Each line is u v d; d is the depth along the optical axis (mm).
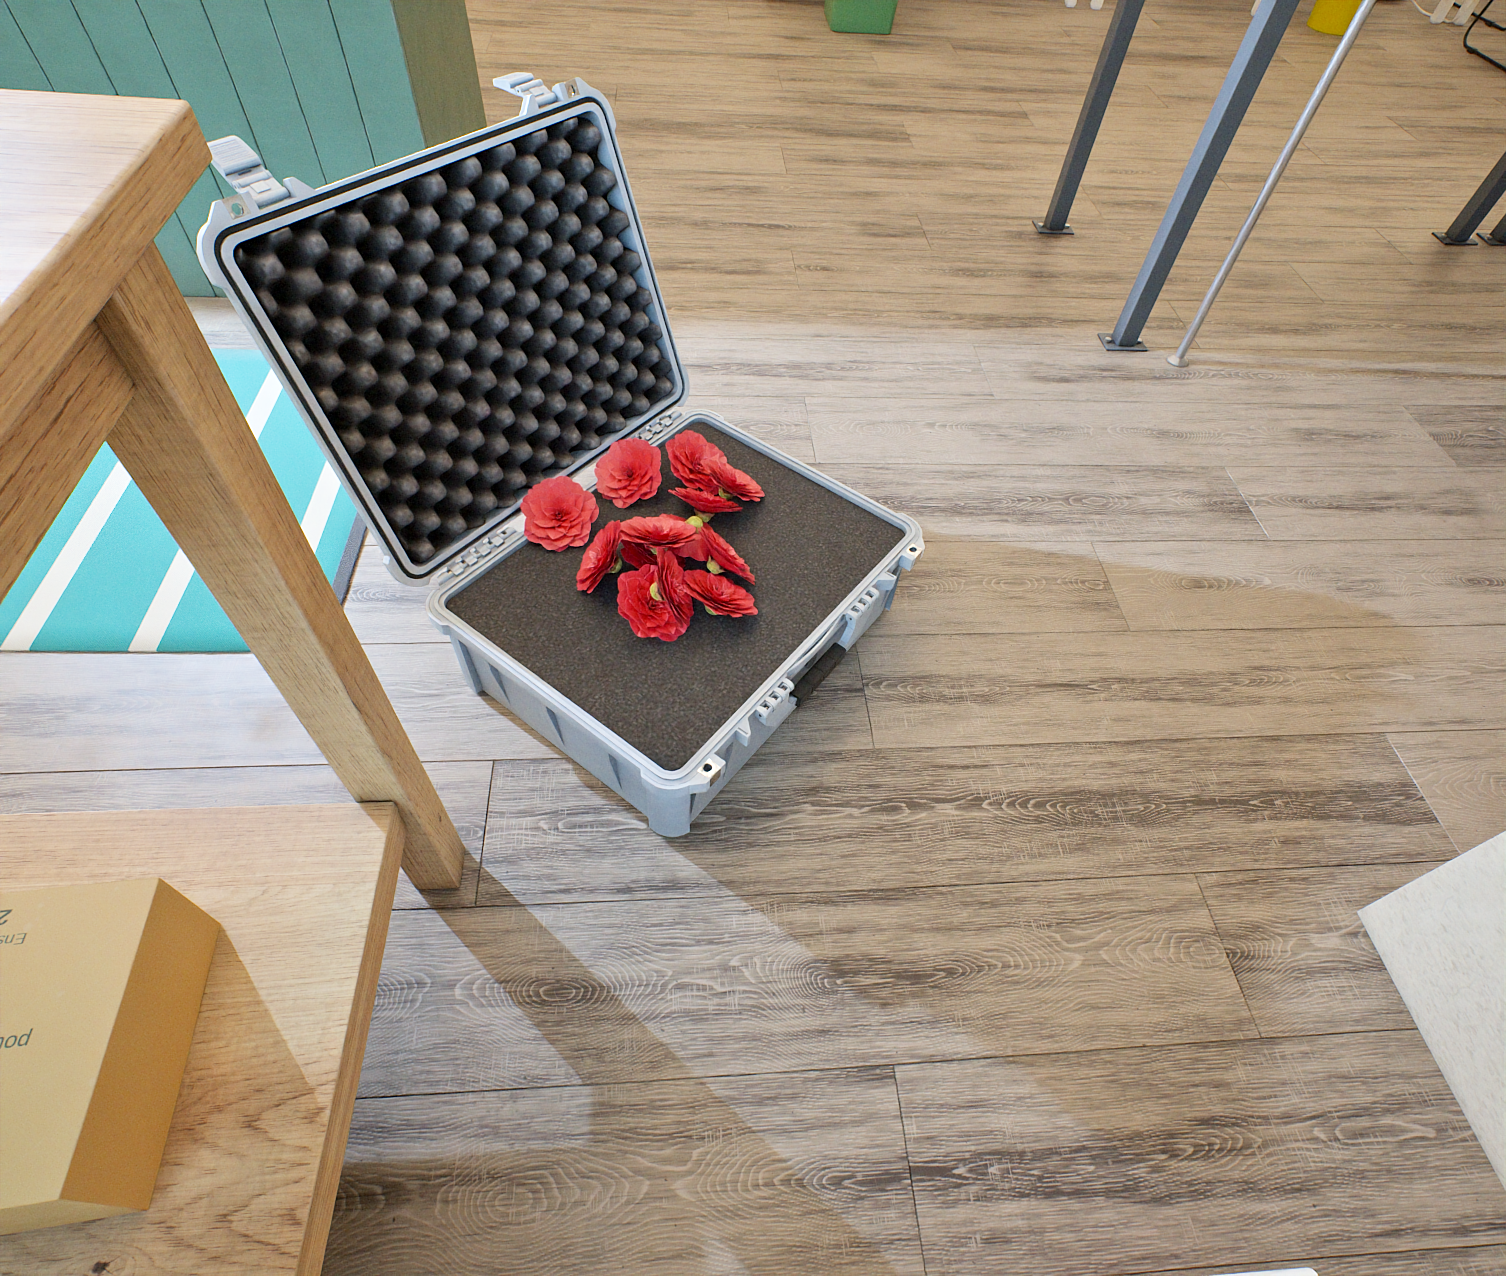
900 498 1384
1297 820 1058
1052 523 1371
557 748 1055
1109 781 1076
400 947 893
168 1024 601
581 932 916
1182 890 990
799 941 926
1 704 1042
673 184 2035
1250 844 1033
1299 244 2056
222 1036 632
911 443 1474
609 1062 838
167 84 1335
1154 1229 780
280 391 1446
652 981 889
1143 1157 816
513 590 1009
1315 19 3142
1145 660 1205
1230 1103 850
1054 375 1635
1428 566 1366
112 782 988
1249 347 1747
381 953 726
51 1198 486
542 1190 768
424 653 1131
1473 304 1920
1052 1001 902
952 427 1510
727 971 901
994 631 1220
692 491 1076
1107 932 953
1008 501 1397
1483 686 1215
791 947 921
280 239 774
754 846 991
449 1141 787
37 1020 541
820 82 2516
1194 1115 841
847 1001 889
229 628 1130
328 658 594
